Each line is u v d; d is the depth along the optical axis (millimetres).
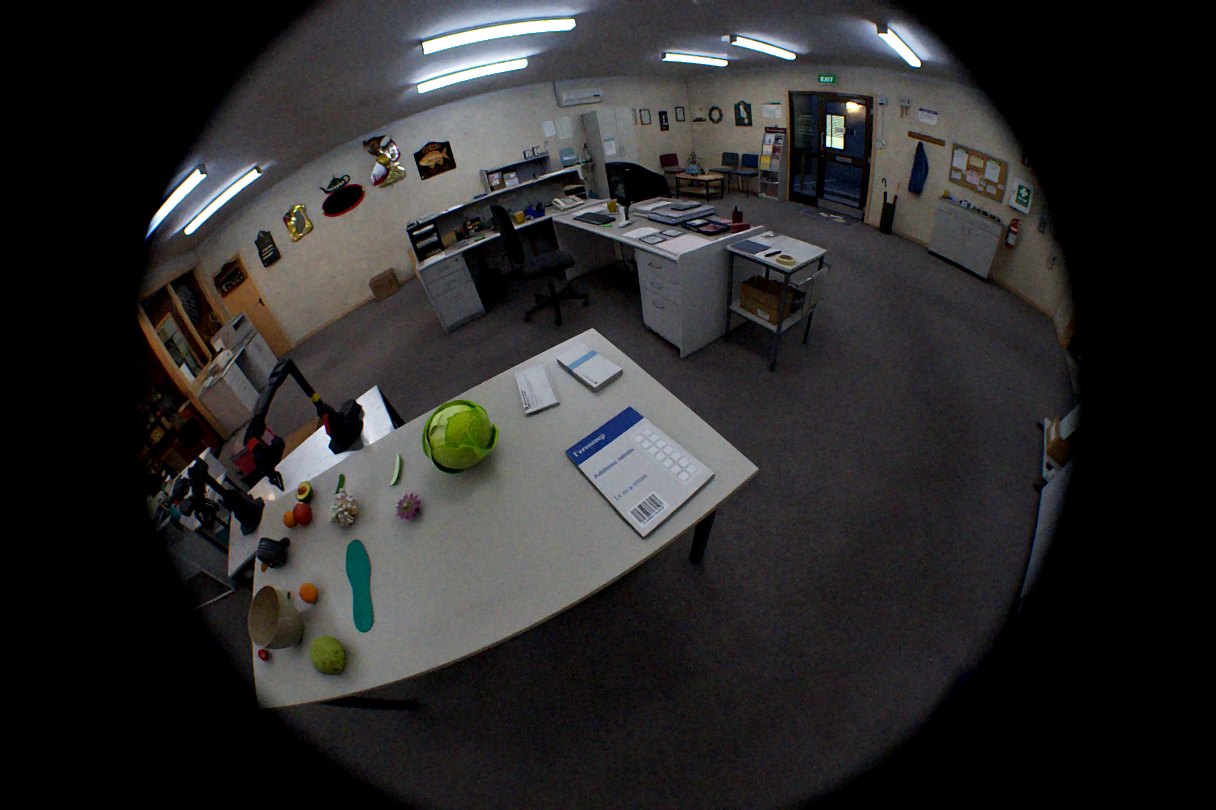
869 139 3118
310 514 724
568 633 1047
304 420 2420
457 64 2152
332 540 678
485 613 537
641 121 5407
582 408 940
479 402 1034
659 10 1683
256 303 3369
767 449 1531
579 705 816
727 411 1766
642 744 672
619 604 1117
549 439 872
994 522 781
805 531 1172
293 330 4006
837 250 3206
